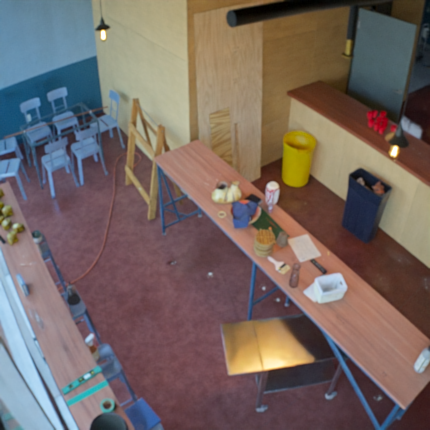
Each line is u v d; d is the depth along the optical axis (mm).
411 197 5082
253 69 5498
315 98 6056
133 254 5379
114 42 6515
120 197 6182
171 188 6330
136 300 4860
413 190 5019
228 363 3394
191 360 4305
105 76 7346
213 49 4990
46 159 6102
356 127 5492
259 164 6387
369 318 3356
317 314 3406
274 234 4076
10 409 918
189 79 5071
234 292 4956
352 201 5403
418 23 7508
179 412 3878
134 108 5759
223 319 4683
